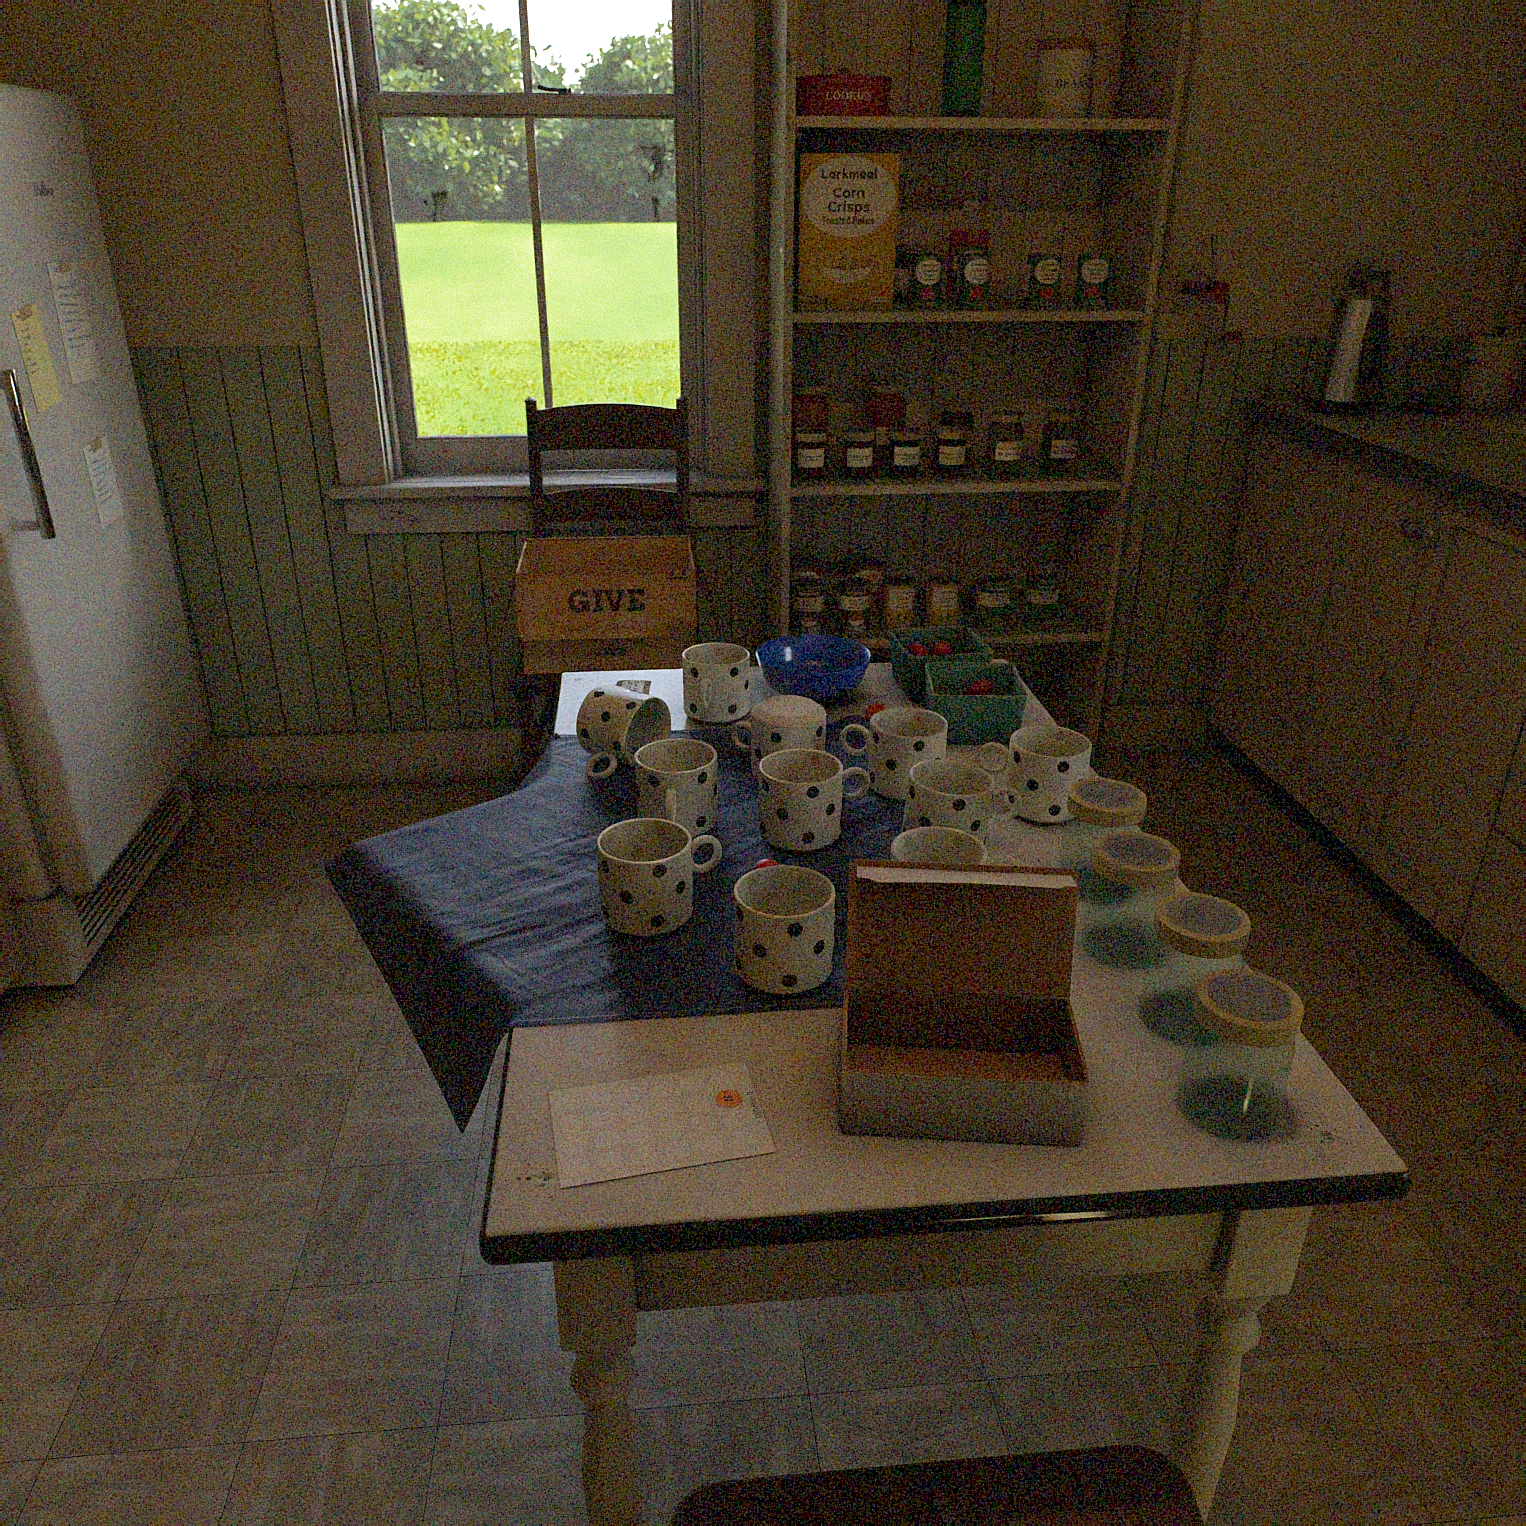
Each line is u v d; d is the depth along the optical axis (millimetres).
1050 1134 858
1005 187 2642
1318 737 2708
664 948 1081
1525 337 2695
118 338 2398
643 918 1075
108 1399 1529
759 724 1352
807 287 2463
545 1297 1671
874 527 2937
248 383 2675
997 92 2561
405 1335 1615
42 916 2210
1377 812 2485
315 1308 1653
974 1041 948
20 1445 1473
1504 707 2104
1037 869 907
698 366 2802
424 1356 1586
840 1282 915
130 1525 1386
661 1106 896
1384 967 2381
